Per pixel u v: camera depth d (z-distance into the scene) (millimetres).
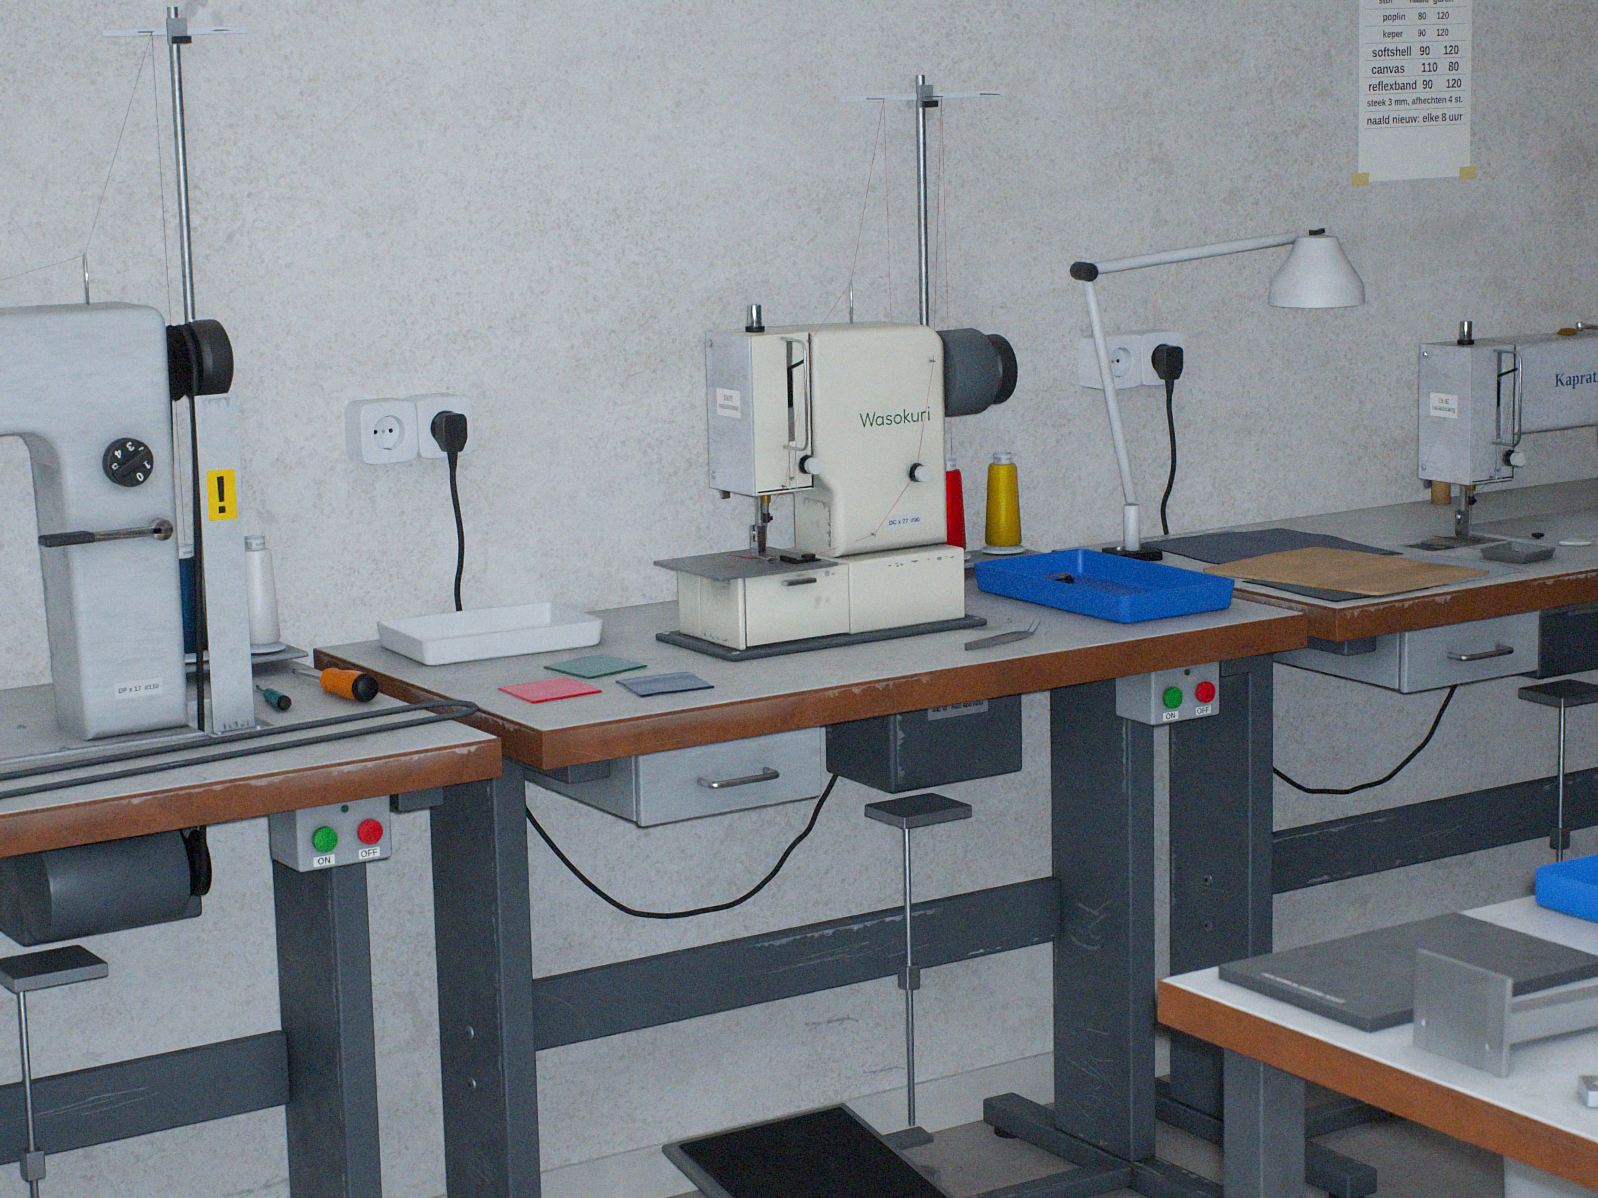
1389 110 4473
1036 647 3582
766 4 3912
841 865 4145
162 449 3204
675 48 3852
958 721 3971
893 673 3459
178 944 3663
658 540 3932
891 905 4197
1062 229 4198
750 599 3557
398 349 3710
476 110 3722
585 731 3249
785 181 3960
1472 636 3905
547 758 3230
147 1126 3438
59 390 3139
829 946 3888
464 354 3756
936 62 4056
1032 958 4336
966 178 4105
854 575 3627
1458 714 4704
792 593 3586
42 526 3227
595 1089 3990
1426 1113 1998
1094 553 3999
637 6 3817
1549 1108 1934
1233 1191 2220
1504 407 4189
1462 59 4533
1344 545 4201
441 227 3718
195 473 3232
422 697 3450
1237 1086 2203
